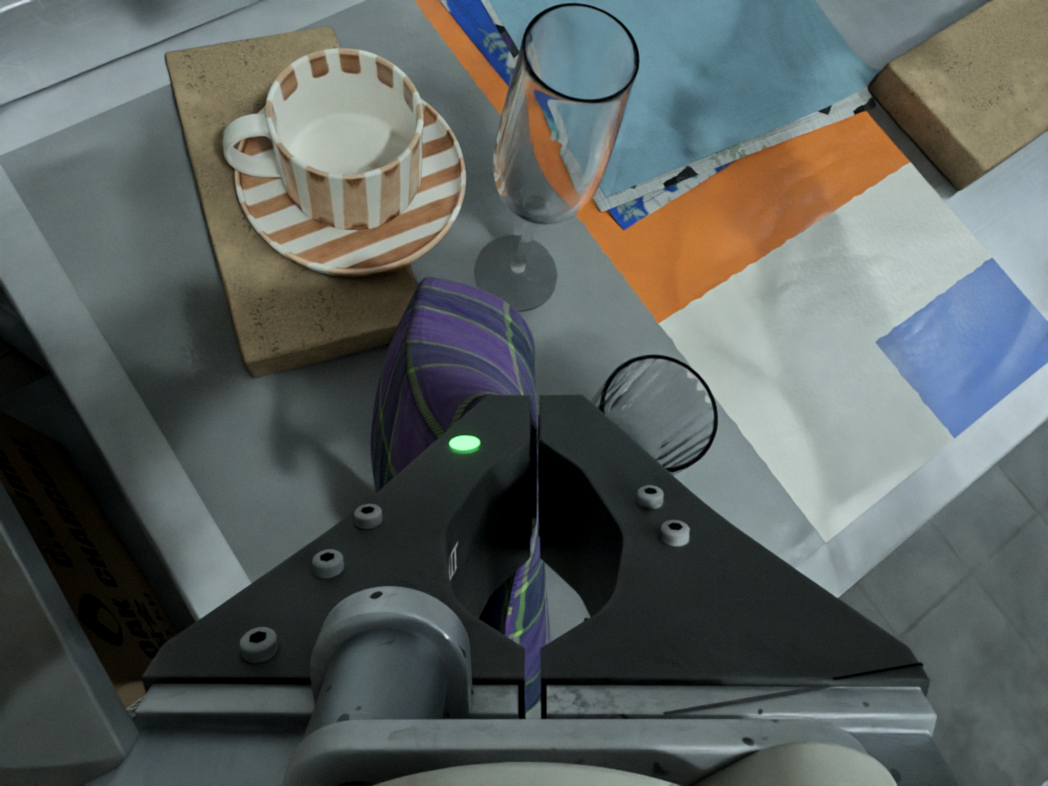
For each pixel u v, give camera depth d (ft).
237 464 1.543
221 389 1.584
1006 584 4.703
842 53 2.085
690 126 1.937
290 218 1.587
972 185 2.032
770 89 2.010
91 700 1.157
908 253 1.932
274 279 1.561
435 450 0.436
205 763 0.253
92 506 2.386
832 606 0.308
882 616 4.531
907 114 2.014
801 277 1.866
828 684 0.272
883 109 2.068
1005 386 1.854
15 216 1.638
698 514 0.372
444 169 1.674
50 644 1.172
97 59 1.747
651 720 0.208
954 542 4.738
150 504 1.501
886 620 4.527
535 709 1.484
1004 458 4.964
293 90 1.501
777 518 1.671
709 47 2.023
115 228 1.656
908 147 2.041
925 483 1.752
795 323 1.825
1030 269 1.976
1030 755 4.407
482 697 0.269
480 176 1.824
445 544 0.360
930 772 0.247
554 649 0.288
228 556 1.493
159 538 1.485
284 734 0.263
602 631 0.296
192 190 1.708
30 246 1.623
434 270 1.733
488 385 0.652
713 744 0.200
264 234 1.547
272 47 1.726
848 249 1.910
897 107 2.027
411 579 0.327
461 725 0.208
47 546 1.791
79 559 1.948
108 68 1.775
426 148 1.683
